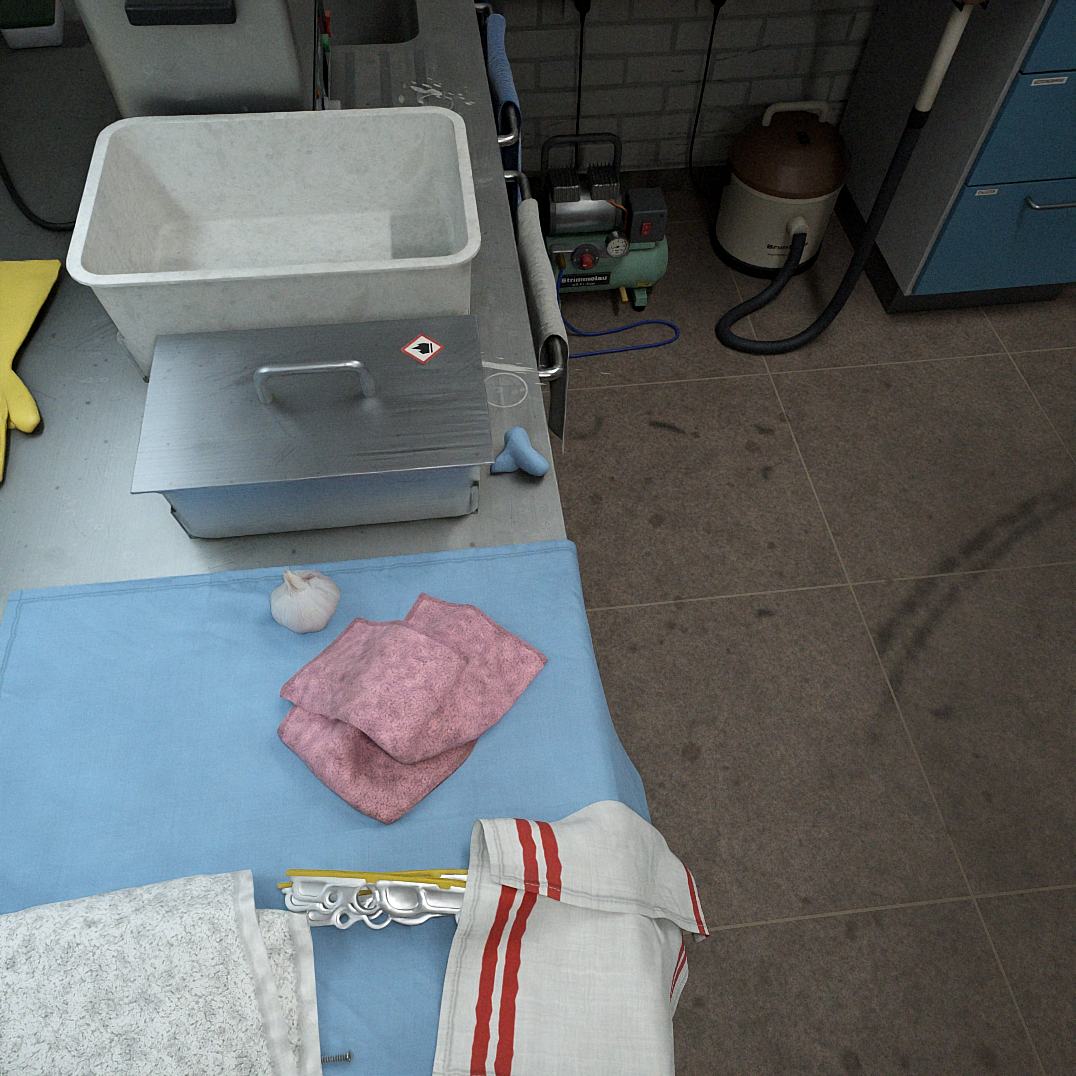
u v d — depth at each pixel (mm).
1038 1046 1317
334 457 653
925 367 2115
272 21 788
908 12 1999
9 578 690
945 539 1830
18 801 592
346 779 577
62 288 880
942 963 1374
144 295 717
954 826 1493
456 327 736
